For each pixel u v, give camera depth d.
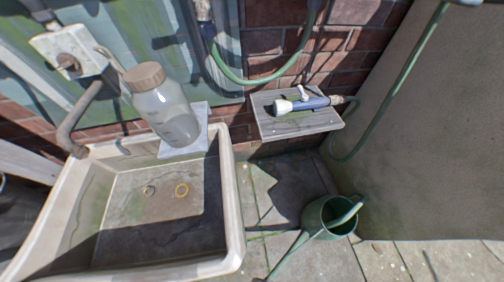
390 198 0.495
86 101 0.245
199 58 0.352
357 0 0.323
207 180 0.584
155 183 0.572
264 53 0.396
